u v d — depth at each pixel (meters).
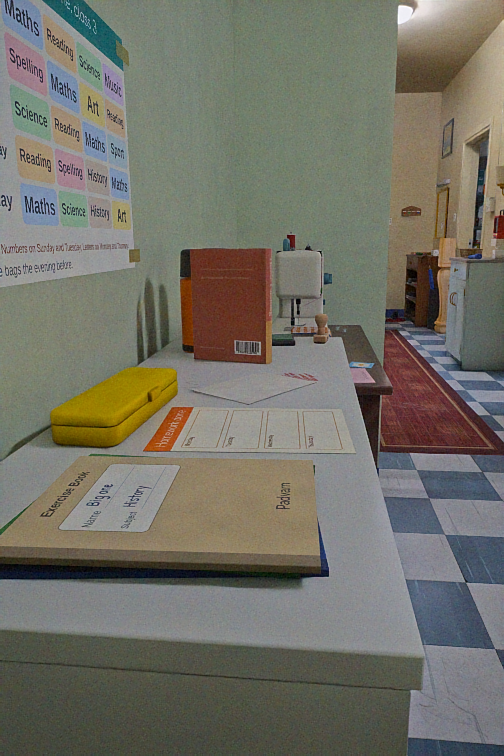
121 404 0.592
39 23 0.635
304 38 2.063
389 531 0.399
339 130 2.123
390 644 0.288
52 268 0.674
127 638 0.297
